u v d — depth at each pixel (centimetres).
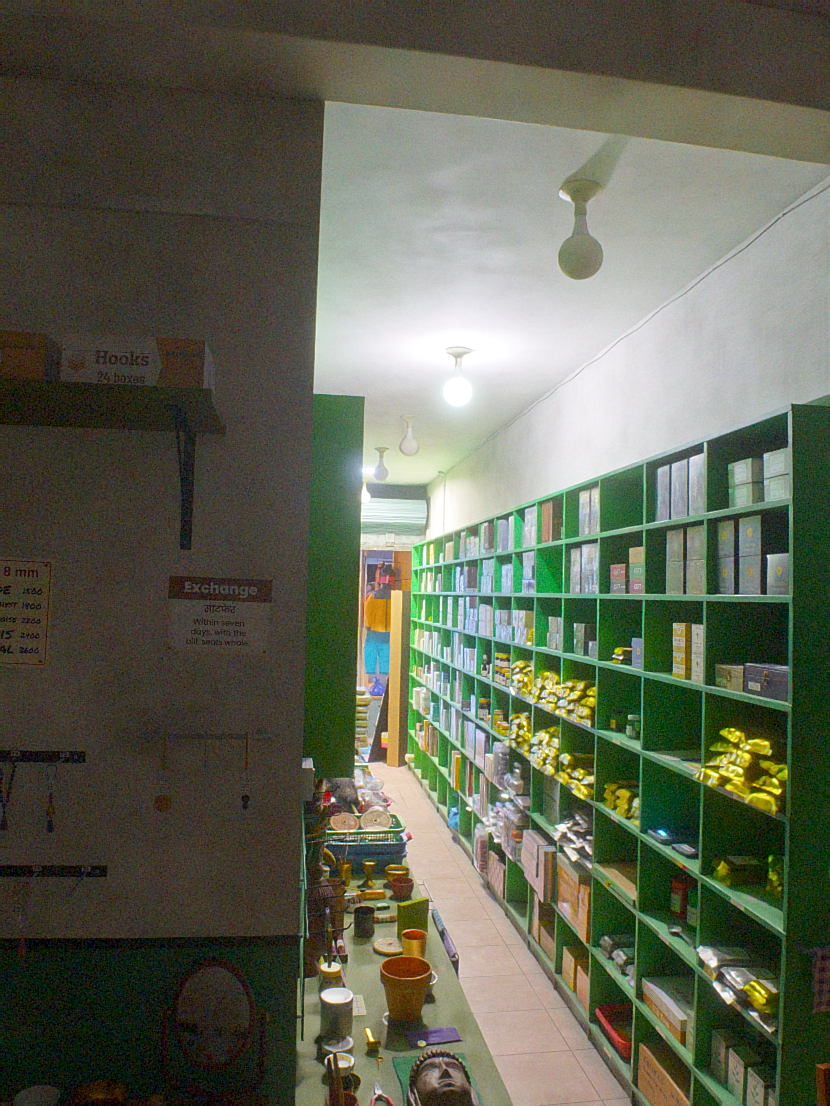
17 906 140.5
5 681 150.4
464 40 149.2
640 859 285.2
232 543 158.0
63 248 155.9
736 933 242.5
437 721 713.2
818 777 201.0
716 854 242.7
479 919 451.2
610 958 315.7
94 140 157.8
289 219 161.4
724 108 162.1
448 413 553.8
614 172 230.7
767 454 220.8
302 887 189.4
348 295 336.1
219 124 161.6
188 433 157.1
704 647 246.1
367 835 331.4
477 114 168.1
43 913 149.3
